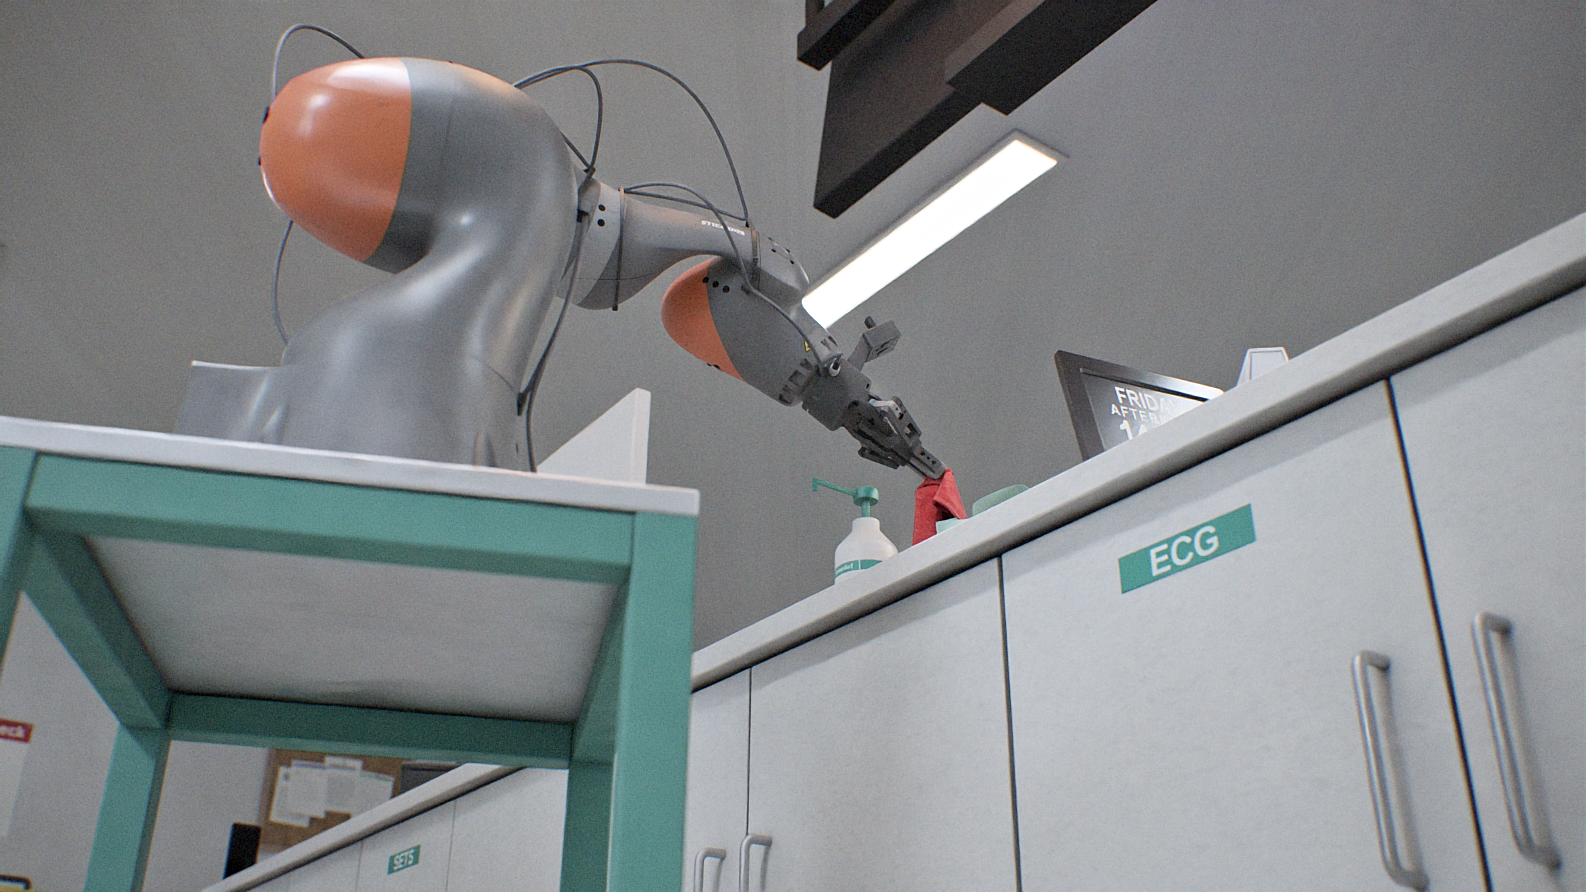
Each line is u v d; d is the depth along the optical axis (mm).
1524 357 882
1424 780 860
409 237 1051
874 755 1315
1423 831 851
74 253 3615
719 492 4847
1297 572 982
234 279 3718
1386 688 900
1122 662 1094
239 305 3831
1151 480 1127
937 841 1211
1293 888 914
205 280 3724
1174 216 3424
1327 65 2945
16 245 3584
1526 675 824
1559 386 857
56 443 720
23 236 3549
